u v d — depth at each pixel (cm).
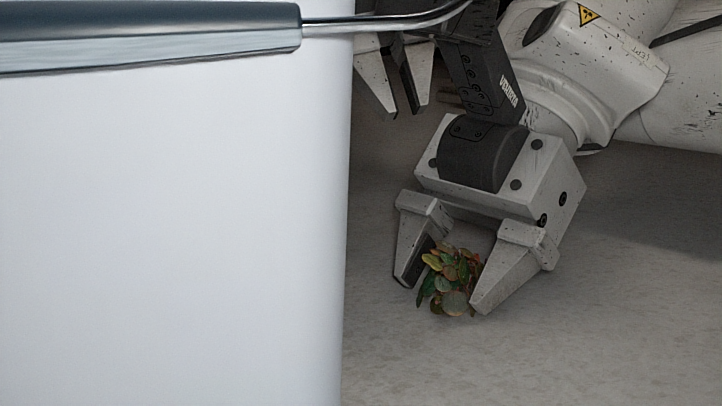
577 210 68.4
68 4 24.4
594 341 46.9
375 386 42.8
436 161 50.8
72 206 27.7
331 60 28.1
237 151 28.0
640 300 51.9
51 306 28.7
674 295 52.4
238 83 27.3
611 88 47.9
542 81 50.6
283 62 27.3
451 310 48.8
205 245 28.9
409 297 53.0
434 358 45.5
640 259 58.2
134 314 29.2
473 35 43.6
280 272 29.6
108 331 29.3
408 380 43.3
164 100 27.1
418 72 54.0
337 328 32.0
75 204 27.7
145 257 28.6
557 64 48.5
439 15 26.5
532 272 49.8
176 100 27.1
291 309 30.2
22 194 27.3
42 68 24.7
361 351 46.4
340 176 30.0
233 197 28.5
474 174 49.3
